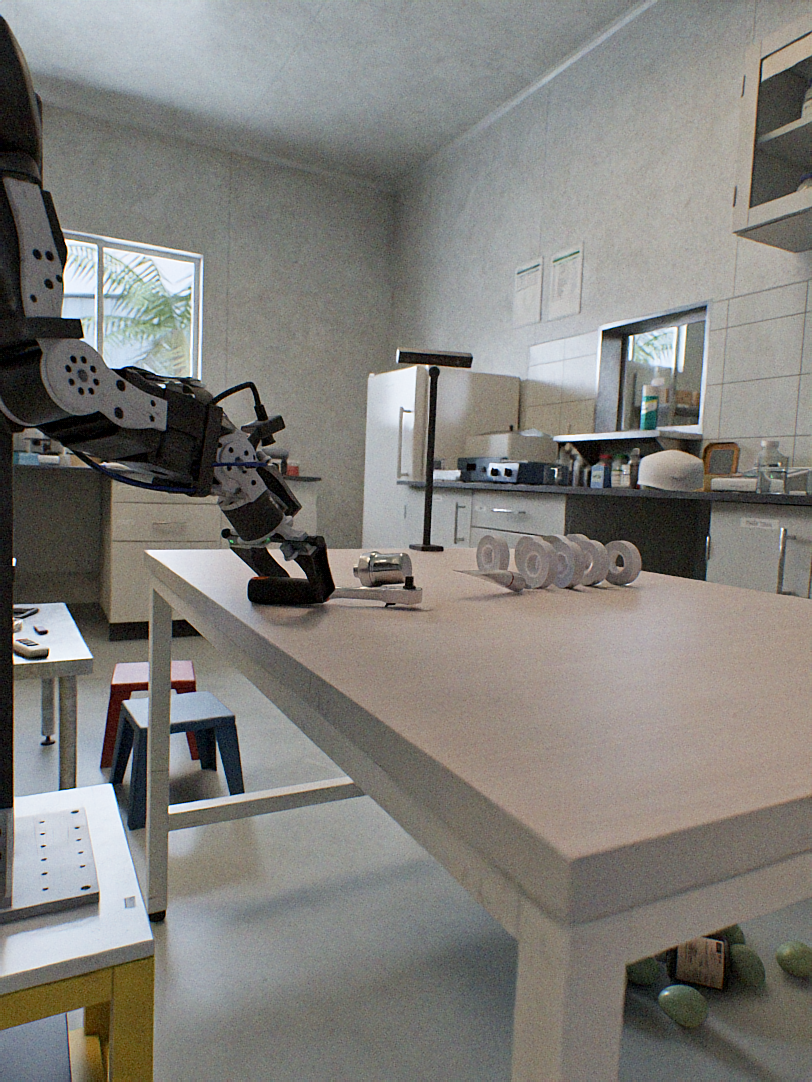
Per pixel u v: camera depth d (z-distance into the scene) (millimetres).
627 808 349
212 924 1430
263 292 4590
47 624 2027
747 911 374
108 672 3178
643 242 2968
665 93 2866
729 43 2606
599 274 3195
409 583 875
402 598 865
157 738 1399
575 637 747
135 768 1807
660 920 343
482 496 2764
